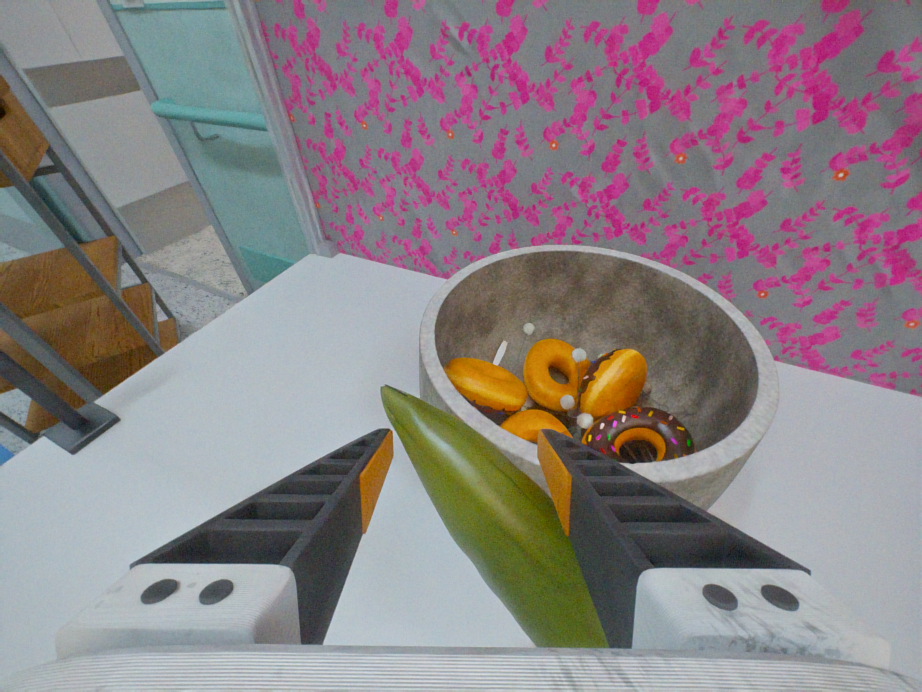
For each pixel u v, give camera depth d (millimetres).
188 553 71
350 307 672
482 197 585
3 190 1854
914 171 368
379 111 569
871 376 506
